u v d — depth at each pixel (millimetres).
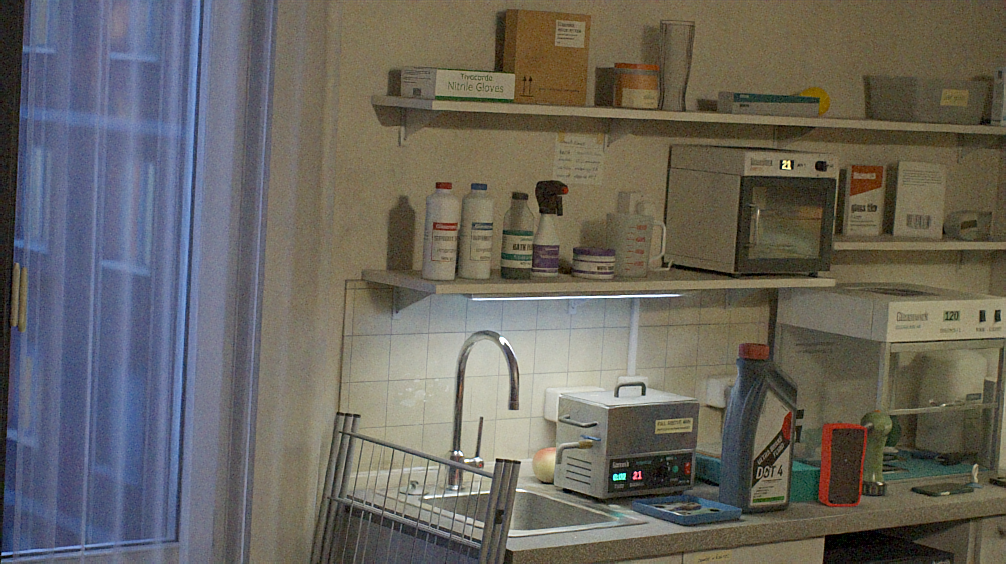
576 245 5085
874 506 4935
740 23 5320
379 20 4685
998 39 5897
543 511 4821
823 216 5195
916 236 5622
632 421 4793
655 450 4846
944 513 5024
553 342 5064
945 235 5768
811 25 5466
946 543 5233
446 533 4412
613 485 4777
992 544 5204
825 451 4899
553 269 4825
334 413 4727
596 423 4772
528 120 4959
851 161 5607
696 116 4968
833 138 5558
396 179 4757
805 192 5266
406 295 4751
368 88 4687
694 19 5228
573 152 5047
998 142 5944
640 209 5113
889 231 5722
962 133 5844
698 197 5137
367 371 4757
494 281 4658
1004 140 5942
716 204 5090
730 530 4614
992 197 5954
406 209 4782
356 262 4718
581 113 4764
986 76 5884
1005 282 5944
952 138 5830
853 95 5584
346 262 4703
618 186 5143
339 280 4697
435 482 4886
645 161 5185
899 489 5162
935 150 5794
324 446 4721
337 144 4655
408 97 4653
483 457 4977
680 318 5297
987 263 5972
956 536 5209
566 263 5073
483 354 4945
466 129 4857
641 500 4732
